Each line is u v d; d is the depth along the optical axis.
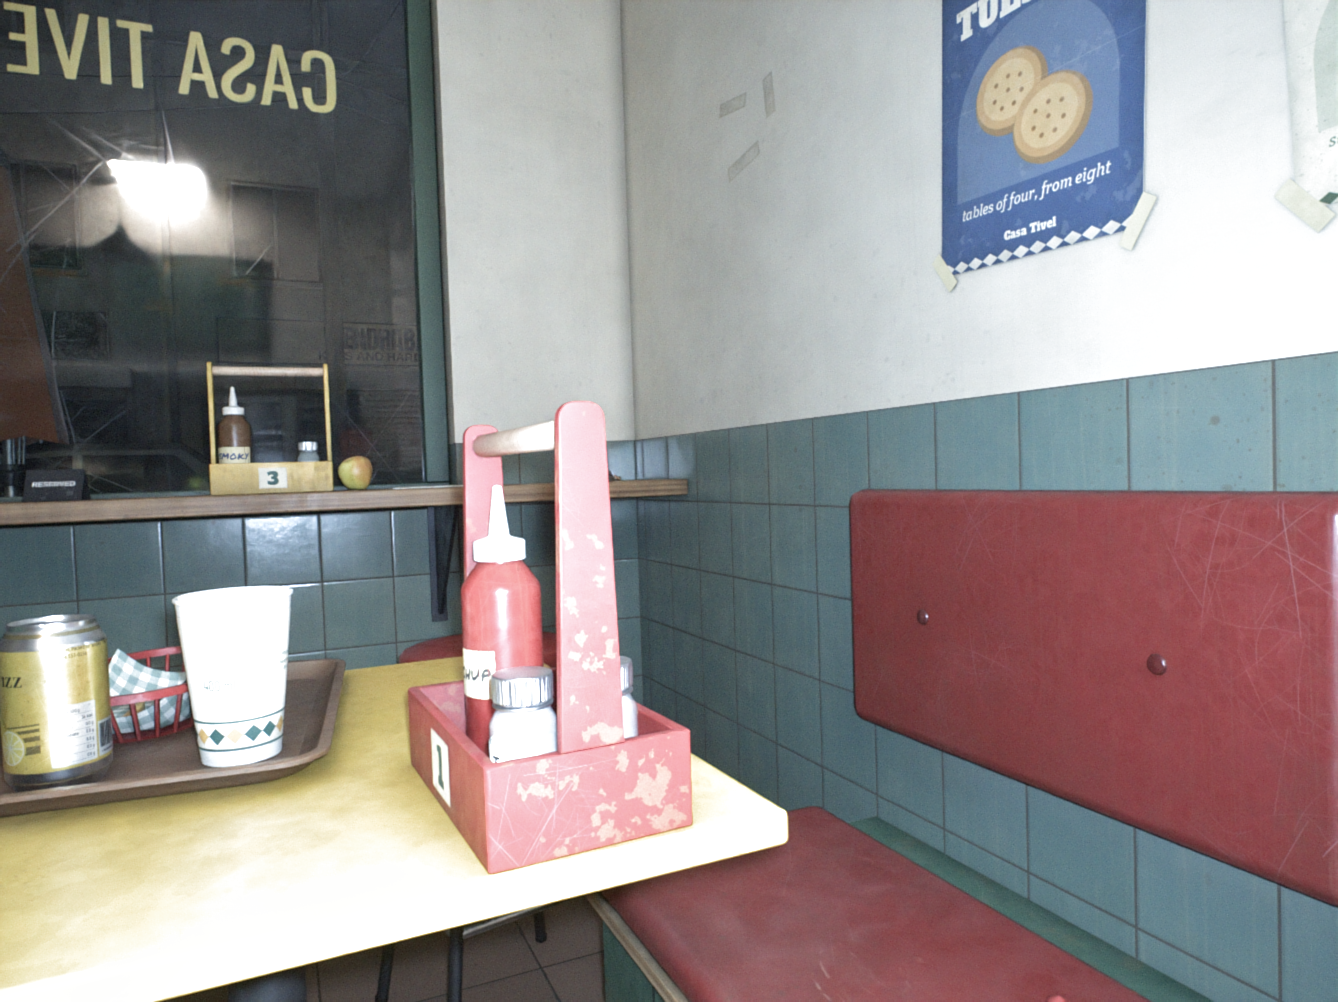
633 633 2.215
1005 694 1.038
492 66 2.044
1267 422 0.805
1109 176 0.940
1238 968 0.852
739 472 1.719
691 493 1.921
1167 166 0.882
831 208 1.405
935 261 1.188
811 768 1.529
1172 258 0.882
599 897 1.127
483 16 2.034
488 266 2.047
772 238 1.571
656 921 0.974
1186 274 0.869
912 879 1.047
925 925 0.942
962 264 1.144
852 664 1.406
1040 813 1.068
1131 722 0.885
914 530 1.173
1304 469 0.778
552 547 2.123
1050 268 1.019
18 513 1.425
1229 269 0.830
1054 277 1.014
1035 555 0.988
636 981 1.066
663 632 2.095
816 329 1.458
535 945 1.795
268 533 1.861
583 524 0.504
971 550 1.079
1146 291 0.909
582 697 0.505
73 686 0.621
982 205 1.107
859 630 1.294
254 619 0.666
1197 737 0.822
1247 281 0.816
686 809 0.537
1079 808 1.015
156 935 0.428
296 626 1.887
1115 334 0.945
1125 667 0.889
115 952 0.414
